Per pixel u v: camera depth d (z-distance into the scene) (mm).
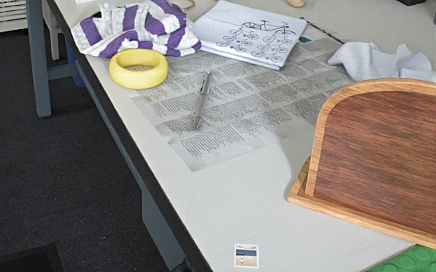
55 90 2190
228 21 991
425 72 780
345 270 506
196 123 704
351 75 840
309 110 759
